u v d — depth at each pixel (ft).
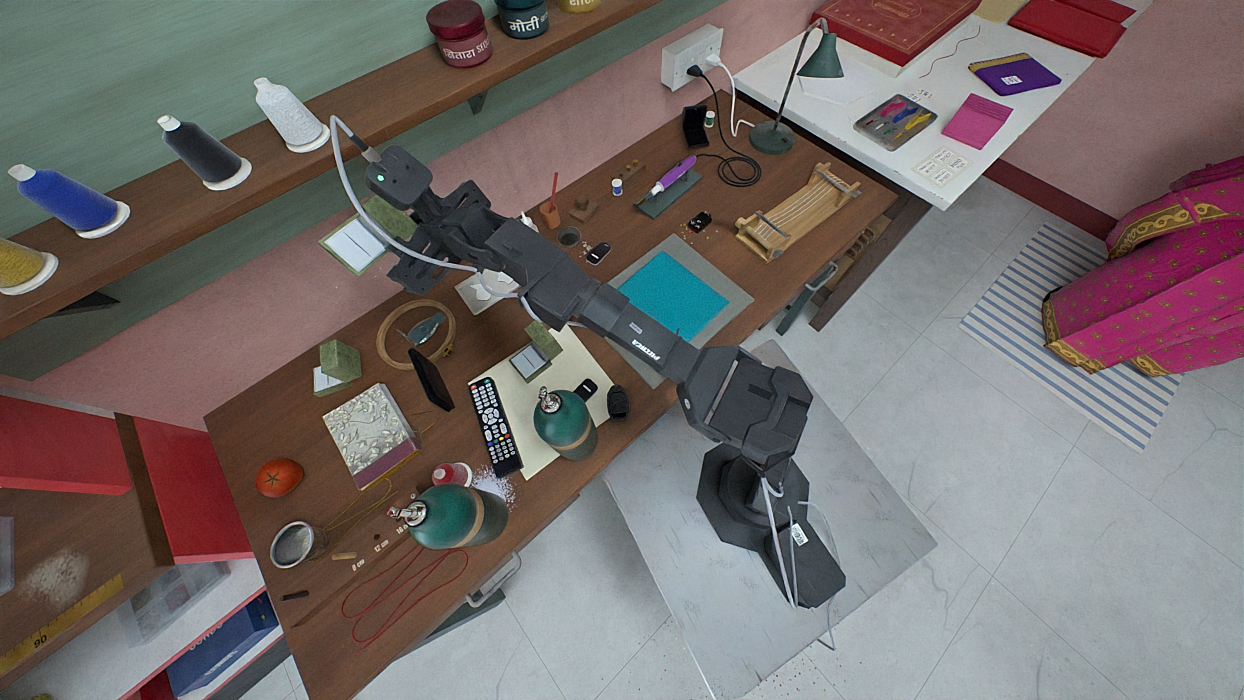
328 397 2.610
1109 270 4.677
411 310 2.895
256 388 2.652
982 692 3.772
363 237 1.771
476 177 2.769
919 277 5.892
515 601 4.207
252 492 2.354
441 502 1.662
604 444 2.427
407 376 2.663
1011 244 6.118
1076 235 6.164
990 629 3.988
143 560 1.856
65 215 1.395
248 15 1.529
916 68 3.930
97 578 1.827
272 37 1.612
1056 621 4.001
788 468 2.011
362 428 2.438
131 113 1.495
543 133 2.900
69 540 1.903
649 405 2.529
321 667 1.970
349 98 1.815
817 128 3.602
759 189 3.340
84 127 1.441
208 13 1.460
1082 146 5.651
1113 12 4.252
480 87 1.878
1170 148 5.051
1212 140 4.766
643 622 4.095
